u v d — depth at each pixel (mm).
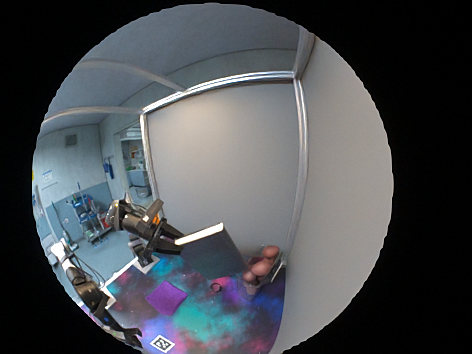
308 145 381
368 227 76
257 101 431
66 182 1544
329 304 86
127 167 5970
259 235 613
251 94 430
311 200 354
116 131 1896
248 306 380
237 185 582
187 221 794
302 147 393
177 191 747
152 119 666
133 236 575
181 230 852
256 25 418
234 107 476
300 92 330
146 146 714
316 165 317
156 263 648
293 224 492
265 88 398
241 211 614
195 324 314
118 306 319
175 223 854
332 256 161
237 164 552
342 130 152
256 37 599
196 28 502
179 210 792
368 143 79
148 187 4418
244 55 863
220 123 523
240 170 555
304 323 118
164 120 634
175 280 544
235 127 504
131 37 381
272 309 336
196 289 494
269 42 635
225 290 479
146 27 328
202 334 266
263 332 238
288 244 528
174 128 624
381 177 55
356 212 116
